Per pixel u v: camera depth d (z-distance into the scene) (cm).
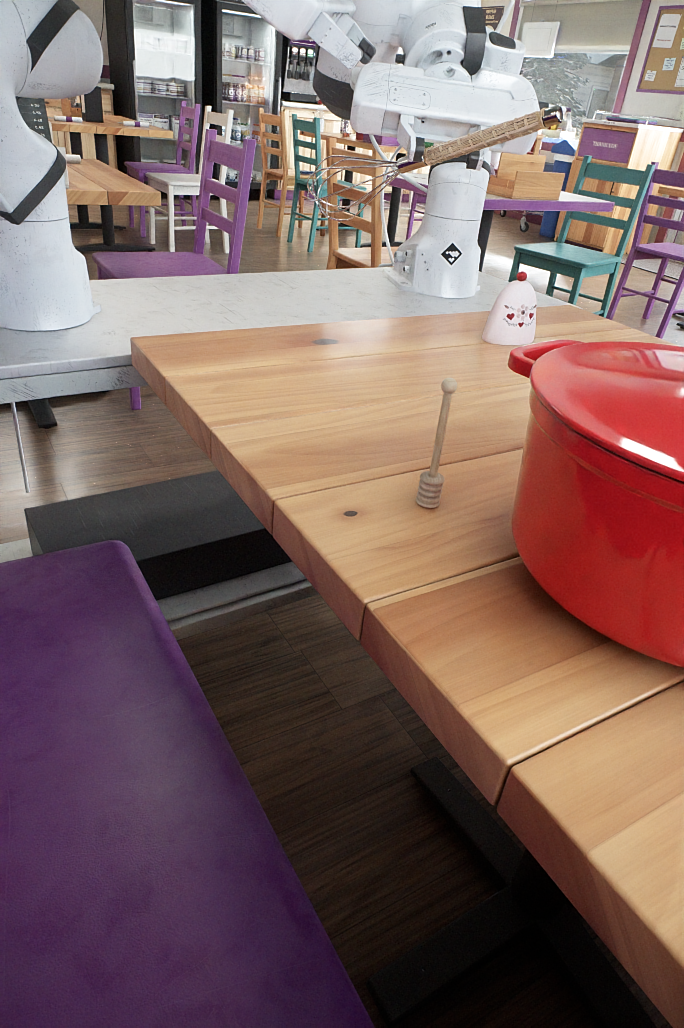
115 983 50.0
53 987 49.5
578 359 48.1
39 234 89.0
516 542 47.9
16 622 81.1
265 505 56.8
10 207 85.0
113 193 187.7
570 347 50.6
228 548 125.0
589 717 38.1
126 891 55.7
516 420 73.9
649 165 326.2
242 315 109.0
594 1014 89.4
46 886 55.5
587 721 37.8
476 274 135.4
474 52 72.6
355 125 71.2
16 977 49.8
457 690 38.9
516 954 97.2
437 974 90.8
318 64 83.9
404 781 120.2
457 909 101.9
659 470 34.4
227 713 129.5
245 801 64.0
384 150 481.6
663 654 39.8
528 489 45.1
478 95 71.4
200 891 56.3
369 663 144.5
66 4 82.7
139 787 63.9
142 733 69.2
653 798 33.9
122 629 81.8
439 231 127.0
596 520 39.0
